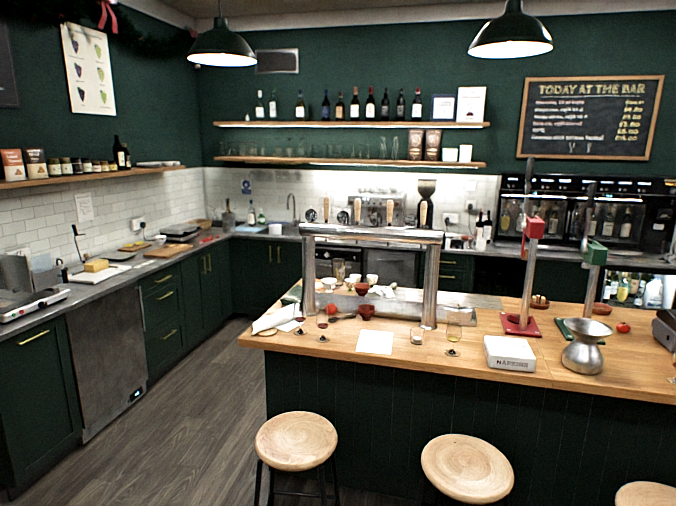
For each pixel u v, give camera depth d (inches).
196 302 142.86
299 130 169.87
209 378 130.23
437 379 78.19
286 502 86.19
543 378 63.33
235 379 129.86
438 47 150.46
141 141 146.05
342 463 88.02
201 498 86.89
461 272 143.69
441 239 74.43
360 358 69.89
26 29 103.90
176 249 134.77
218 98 174.71
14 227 104.19
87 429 101.17
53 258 115.42
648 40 135.40
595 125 144.41
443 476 58.46
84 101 121.39
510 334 77.24
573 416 73.72
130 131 140.63
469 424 78.88
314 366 83.86
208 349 148.02
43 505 84.73
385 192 149.01
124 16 125.94
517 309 88.96
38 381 87.14
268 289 163.61
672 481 72.35
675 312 71.91
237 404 117.70
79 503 85.31
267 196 179.72
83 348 96.85
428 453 62.71
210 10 153.92
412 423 81.72
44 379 88.47
